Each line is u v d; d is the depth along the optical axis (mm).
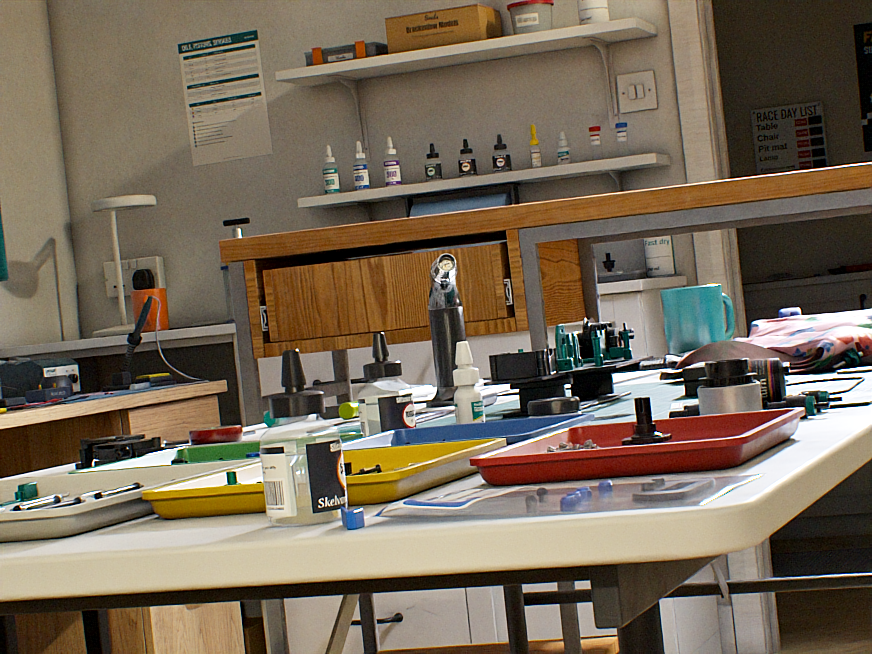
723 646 4624
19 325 4860
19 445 4190
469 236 3212
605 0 4539
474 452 1232
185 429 4331
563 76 4709
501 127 4761
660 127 4640
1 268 4486
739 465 1125
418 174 4831
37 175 5007
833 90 6888
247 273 3188
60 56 5126
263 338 3187
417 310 3122
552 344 4308
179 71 5022
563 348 1790
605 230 3052
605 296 4259
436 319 2184
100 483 1389
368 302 3140
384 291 3133
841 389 1675
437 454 1310
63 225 5101
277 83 4939
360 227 3143
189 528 1098
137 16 5053
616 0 4662
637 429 1270
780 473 1055
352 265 3144
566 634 3083
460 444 1306
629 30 4486
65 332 5058
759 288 6556
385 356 1560
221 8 4979
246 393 3194
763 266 6987
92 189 5111
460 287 3104
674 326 2680
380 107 4856
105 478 1388
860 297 6452
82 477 1394
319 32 4899
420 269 3119
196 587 1008
